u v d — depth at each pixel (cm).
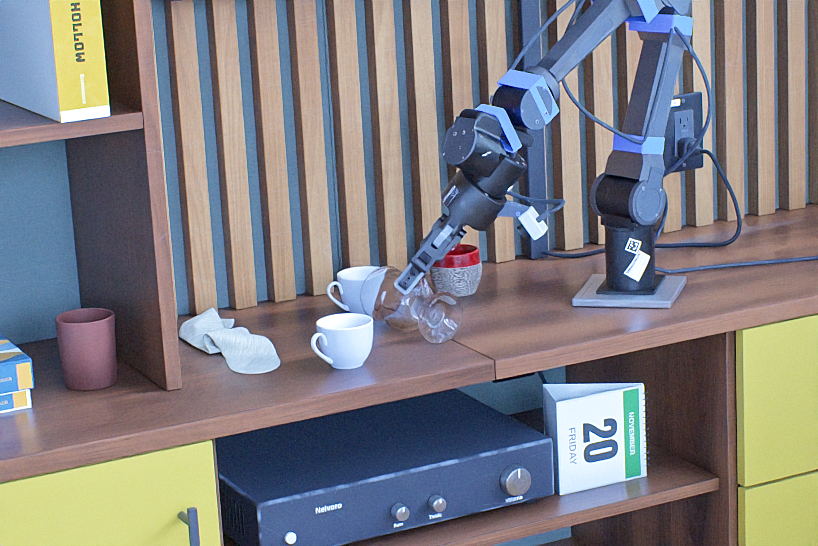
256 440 275.4
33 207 268.7
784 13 314.6
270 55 276.6
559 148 300.9
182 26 270.1
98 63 235.1
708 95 267.8
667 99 273.8
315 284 286.6
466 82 291.0
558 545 315.4
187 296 281.2
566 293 281.4
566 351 257.5
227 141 276.2
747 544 277.7
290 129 283.2
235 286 281.1
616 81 305.6
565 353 257.5
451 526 266.2
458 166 254.7
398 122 287.4
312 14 278.1
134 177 245.5
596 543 311.8
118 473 233.6
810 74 320.7
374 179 290.6
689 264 293.0
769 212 319.9
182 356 261.7
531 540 315.4
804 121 319.4
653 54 273.5
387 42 284.1
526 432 272.8
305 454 269.0
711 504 281.4
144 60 237.9
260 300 286.3
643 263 275.0
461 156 253.5
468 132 253.9
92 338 247.8
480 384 305.5
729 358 272.6
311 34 278.7
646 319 267.0
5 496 228.0
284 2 279.0
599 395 274.2
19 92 245.7
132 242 250.2
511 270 295.0
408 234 294.9
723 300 273.8
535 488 270.4
